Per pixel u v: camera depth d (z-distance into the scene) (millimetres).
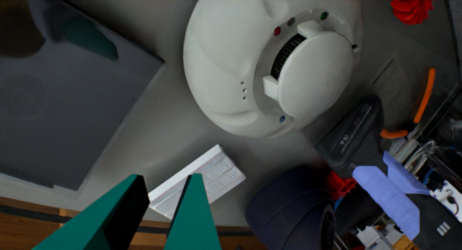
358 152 261
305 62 140
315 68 143
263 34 137
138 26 155
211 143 239
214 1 136
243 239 2659
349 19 154
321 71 145
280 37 144
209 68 148
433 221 188
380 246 4434
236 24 134
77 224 71
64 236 66
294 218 265
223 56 143
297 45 151
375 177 239
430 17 271
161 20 159
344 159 257
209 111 174
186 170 224
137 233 1188
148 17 155
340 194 338
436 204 193
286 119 184
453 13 319
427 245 184
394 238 4293
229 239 2529
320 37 137
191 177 96
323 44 138
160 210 234
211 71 148
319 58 141
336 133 283
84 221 73
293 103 155
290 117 185
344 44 146
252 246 2873
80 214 76
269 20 134
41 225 1459
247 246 2816
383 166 239
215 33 138
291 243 261
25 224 1399
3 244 1409
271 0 132
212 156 221
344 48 146
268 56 148
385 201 226
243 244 2738
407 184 217
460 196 719
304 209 267
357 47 173
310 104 159
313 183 290
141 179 99
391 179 228
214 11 136
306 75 144
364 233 4184
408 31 267
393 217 219
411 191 212
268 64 152
